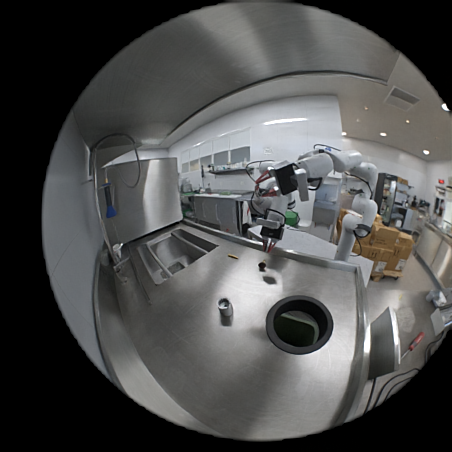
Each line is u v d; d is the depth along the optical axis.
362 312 0.229
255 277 0.464
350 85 0.805
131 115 0.177
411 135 0.962
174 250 0.873
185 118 0.385
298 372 0.130
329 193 1.981
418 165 1.661
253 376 0.129
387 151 2.390
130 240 0.597
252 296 0.375
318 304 0.316
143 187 0.651
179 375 0.088
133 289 0.288
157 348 0.134
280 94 1.583
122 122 0.176
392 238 0.972
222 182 3.095
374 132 1.992
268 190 0.393
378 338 0.134
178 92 0.195
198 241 0.800
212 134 2.779
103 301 0.100
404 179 2.171
